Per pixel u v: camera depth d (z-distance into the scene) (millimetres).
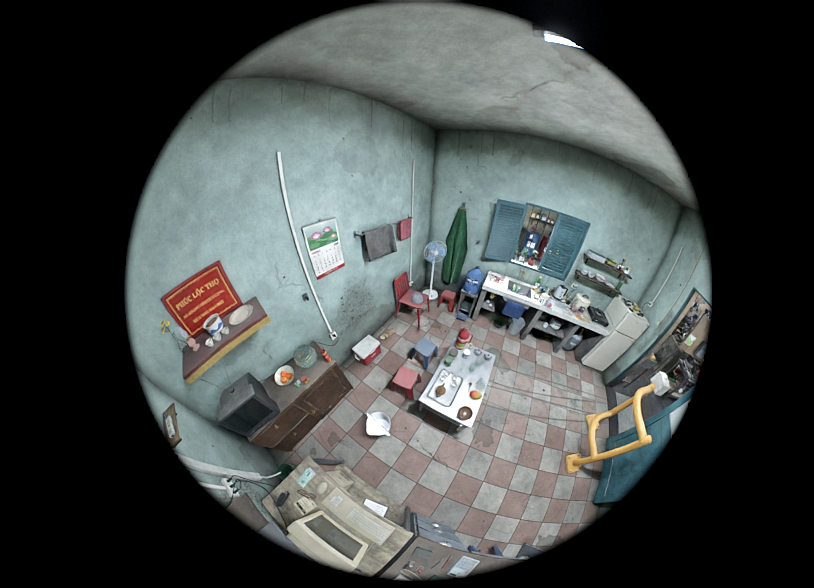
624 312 1343
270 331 1083
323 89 623
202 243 497
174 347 370
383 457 1210
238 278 772
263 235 847
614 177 1032
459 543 324
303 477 559
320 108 714
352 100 852
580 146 1084
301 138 753
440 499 865
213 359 505
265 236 862
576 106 478
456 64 478
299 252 1126
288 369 1197
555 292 2161
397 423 1522
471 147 1891
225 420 499
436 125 1737
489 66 435
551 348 2317
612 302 1671
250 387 741
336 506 445
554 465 937
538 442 1218
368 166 1361
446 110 1229
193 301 497
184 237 380
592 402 1426
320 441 1238
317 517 305
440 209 2674
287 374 1135
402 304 3085
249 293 868
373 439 1355
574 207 1579
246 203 666
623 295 1563
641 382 1317
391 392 1819
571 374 1874
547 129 1067
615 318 1510
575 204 1552
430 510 771
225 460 364
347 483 800
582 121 614
